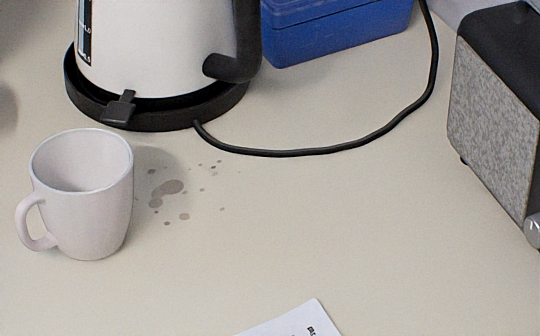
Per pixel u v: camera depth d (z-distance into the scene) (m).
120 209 1.041
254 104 1.245
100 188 1.013
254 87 1.266
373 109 1.239
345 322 1.025
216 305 1.039
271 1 1.242
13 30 1.343
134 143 1.198
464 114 1.116
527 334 1.015
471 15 1.090
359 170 1.169
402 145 1.197
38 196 1.024
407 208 1.130
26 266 1.072
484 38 1.067
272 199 1.138
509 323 1.024
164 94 1.196
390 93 1.259
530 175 1.032
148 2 1.143
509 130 1.046
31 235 1.101
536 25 1.073
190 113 1.203
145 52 1.170
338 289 1.053
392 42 1.327
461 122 1.125
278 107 1.241
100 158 1.087
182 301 1.042
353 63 1.298
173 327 1.020
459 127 1.131
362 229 1.109
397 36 1.336
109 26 1.165
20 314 1.030
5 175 1.162
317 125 1.220
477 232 1.106
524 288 1.054
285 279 1.062
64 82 1.272
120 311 1.033
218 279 1.062
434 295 1.048
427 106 1.243
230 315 1.030
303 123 1.222
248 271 1.069
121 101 1.180
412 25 1.352
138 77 1.185
